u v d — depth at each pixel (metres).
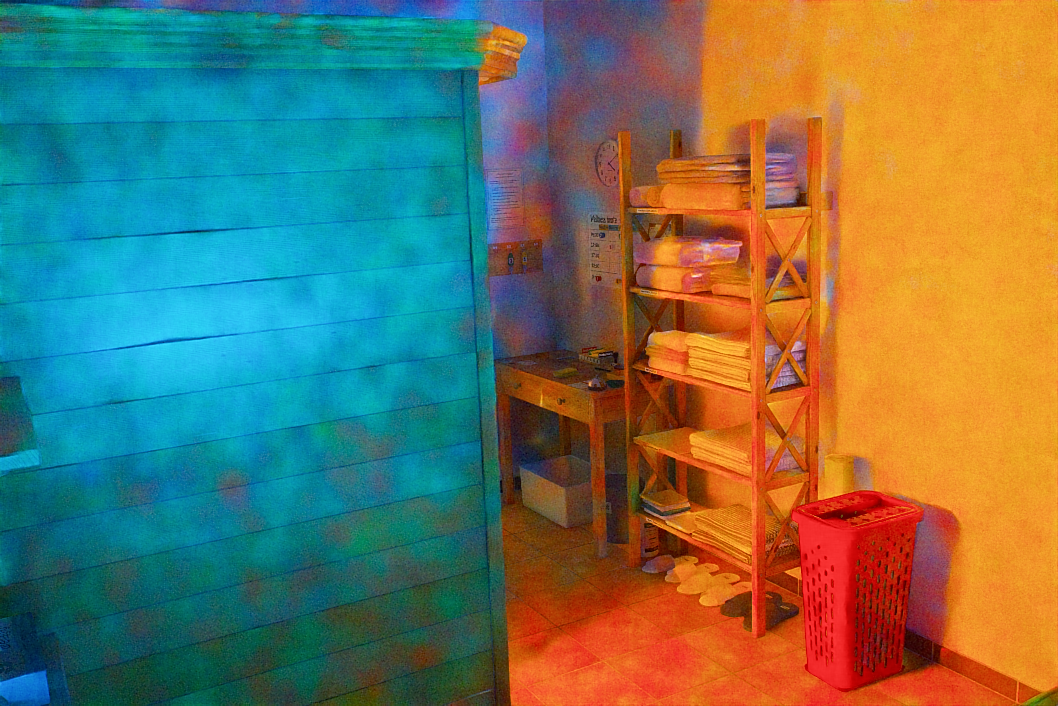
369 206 1.817
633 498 4.178
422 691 2.017
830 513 3.224
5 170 1.523
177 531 1.729
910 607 3.417
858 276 3.430
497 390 5.191
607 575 4.177
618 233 4.656
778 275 3.374
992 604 3.124
